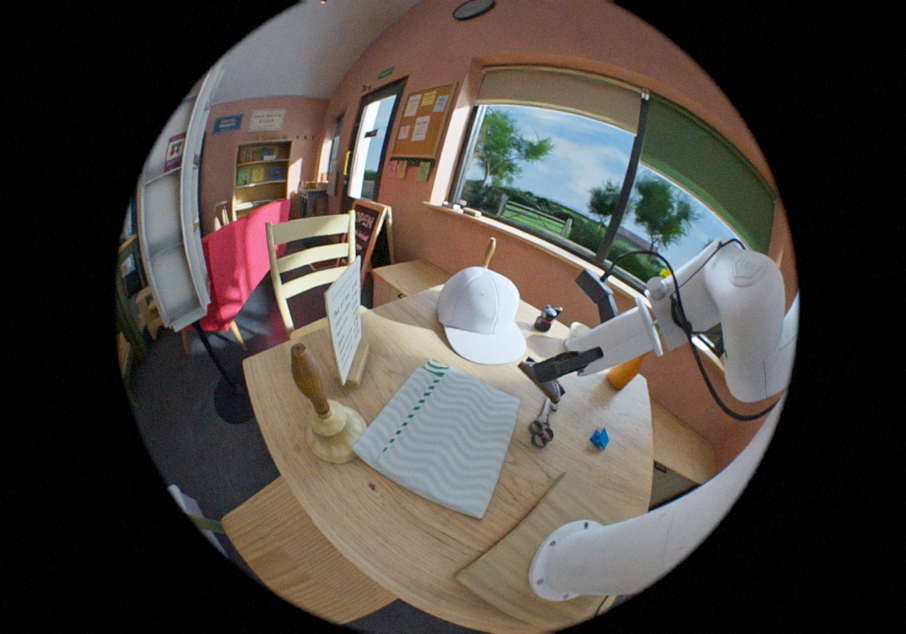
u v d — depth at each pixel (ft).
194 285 0.913
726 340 0.184
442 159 3.835
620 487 0.541
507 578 0.213
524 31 1.266
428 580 0.214
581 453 0.754
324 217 2.001
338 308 0.638
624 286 2.672
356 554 0.246
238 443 1.364
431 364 1.098
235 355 2.499
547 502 0.502
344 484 0.470
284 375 0.738
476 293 1.294
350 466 0.540
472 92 3.034
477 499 0.529
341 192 6.955
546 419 0.871
